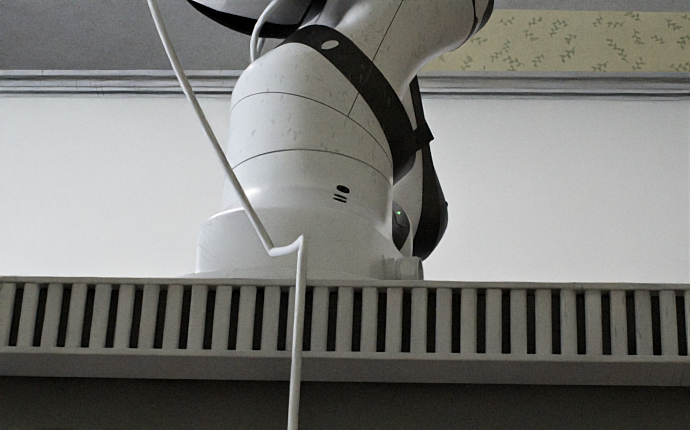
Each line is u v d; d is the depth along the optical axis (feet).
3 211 8.069
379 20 3.782
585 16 11.022
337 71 3.683
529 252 7.817
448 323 2.878
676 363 2.822
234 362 2.888
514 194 7.963
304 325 2.902
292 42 3.738
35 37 11.557
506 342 2.867
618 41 10.923
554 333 2.870
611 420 2.920
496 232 7.875
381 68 3.757
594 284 2.894
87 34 11.503
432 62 10.890
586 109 8.159
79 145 8.218
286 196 3.376
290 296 2.919
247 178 3.586
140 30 11.438
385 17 3.794
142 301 2.933
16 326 2.930
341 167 3.574
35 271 7.909
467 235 7.876
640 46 10.900
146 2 11.157
